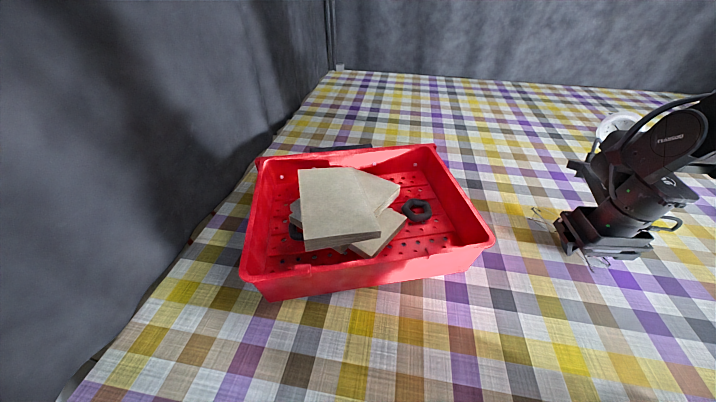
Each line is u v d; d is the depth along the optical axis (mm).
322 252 415
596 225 386
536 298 393
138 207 357
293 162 511
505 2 931
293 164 514
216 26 462
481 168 636
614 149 341
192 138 436
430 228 449
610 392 308
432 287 403
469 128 786
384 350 337
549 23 954
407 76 1123
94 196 303
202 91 442
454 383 312
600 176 391
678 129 278
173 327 353
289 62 756
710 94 276
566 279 417
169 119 390
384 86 1030
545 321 368
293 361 326
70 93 270
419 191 528
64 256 279
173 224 422
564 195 568
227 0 473
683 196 306
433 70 1116
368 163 544
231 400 296
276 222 460
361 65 1161
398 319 366
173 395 299
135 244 361
